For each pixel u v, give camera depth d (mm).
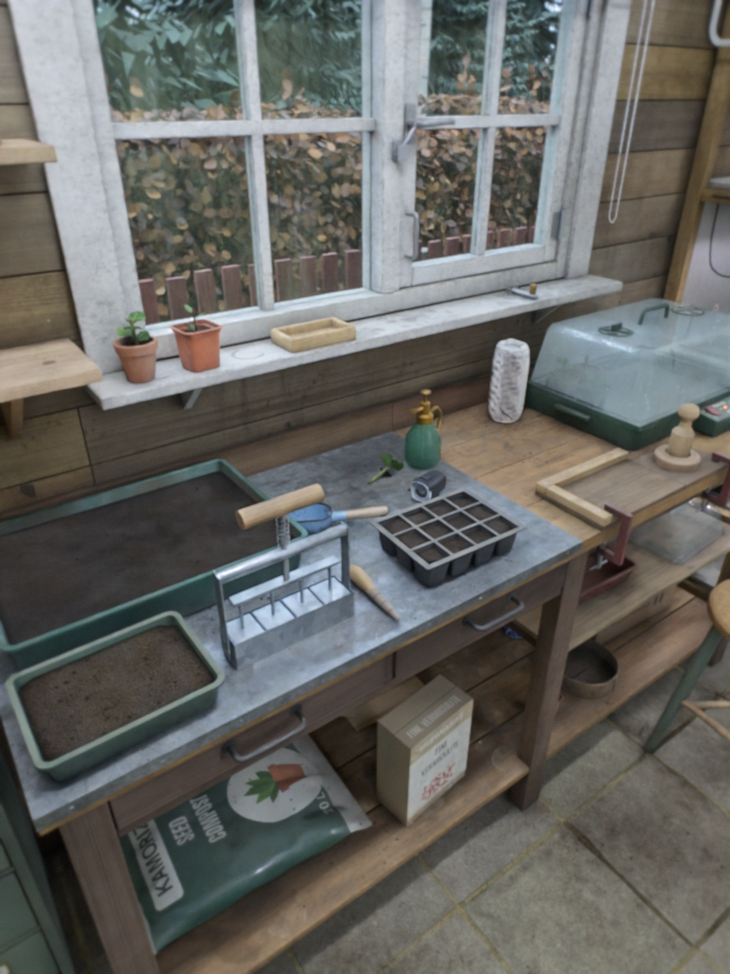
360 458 1533
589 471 1432
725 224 2150
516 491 1406
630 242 1938
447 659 1939
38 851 1502
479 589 1125
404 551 1128
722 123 1861
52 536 1166
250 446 1431
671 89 1767
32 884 1074
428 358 1655
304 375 1462
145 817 924
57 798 791
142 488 1290
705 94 1855
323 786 1513
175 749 853
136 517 1229
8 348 1093
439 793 1546
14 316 1087
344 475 1464
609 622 1589
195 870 1320
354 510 1268
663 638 2013
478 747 1677
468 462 1517
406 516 1233
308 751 1612
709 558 1805
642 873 1575
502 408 1665
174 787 926
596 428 1615
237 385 1376
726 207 2114
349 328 1340
